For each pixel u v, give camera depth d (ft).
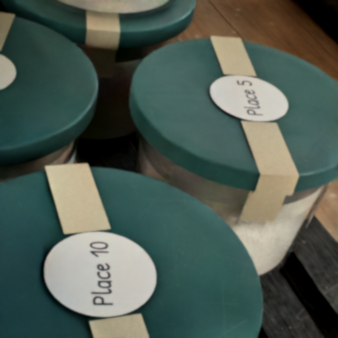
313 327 1.213
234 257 0.893
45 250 0.852
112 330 0.776
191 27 5.179
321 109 1.196
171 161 1.188
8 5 1.335
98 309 0.794
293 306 1.242
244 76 1.230
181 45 1.278
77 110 1.075
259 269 1.256
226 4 5.562
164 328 0.793
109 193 0.948
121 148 1.500
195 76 1.209
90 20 1.291
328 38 5.408
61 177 0.953
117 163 1.460
